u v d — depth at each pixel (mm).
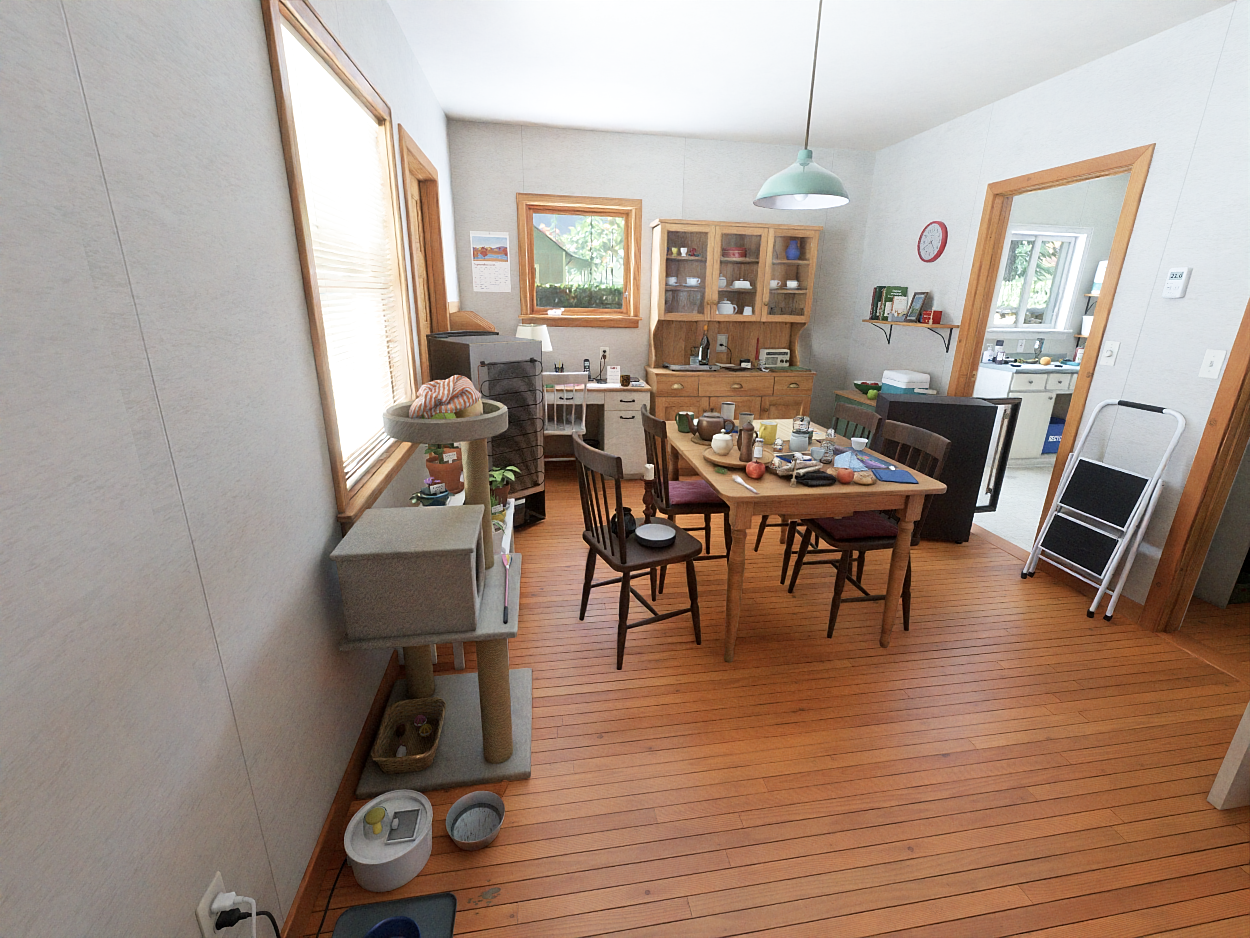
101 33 759
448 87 3266
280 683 1210
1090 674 2215
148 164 843
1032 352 5232
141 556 804
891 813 1592
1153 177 2462
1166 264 2422
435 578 1448
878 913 1331
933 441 2327
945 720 1952
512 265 4229
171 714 858
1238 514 2647
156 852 816
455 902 1324
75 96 712
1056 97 2905
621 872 1411
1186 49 2324
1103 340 2701
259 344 1163
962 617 2597
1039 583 2932
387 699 1964
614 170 4152
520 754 1728
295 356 1334
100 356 740
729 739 1846
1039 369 4728
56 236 677
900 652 2326
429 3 2318
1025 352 5219
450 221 3866
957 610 2655
